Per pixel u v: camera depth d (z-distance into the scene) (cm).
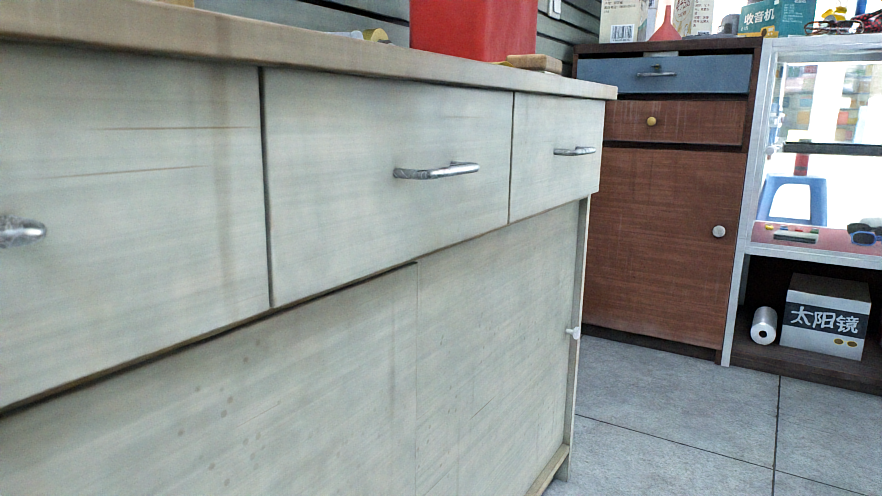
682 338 183.7
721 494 118.9
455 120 59.4
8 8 23.7
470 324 75.8
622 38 187.3
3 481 29.2
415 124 53.2
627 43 177.9
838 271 205.1
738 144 166.5
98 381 32.9
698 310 179.8
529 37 104.8
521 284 89.4
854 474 126.4
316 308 47.8
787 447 136.4
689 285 179.8
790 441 138.9
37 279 27.5
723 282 174.7
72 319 29.1
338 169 44.9
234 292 37.7
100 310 30.3
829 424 147.0
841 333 173.9
